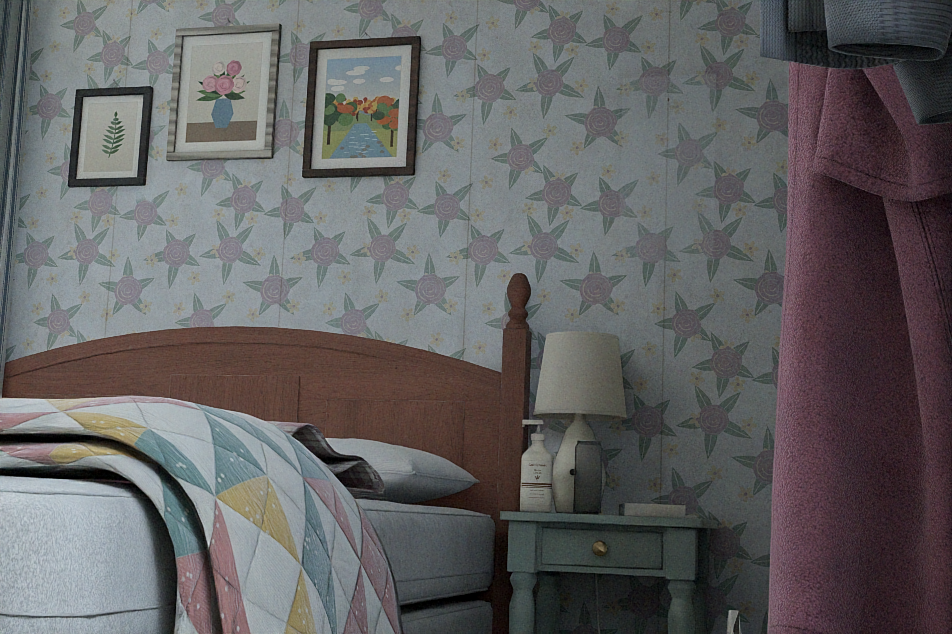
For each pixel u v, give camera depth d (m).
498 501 3.436
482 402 3.506
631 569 3.037
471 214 3.663
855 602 1.314
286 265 3.774
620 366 3.345
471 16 3.753
